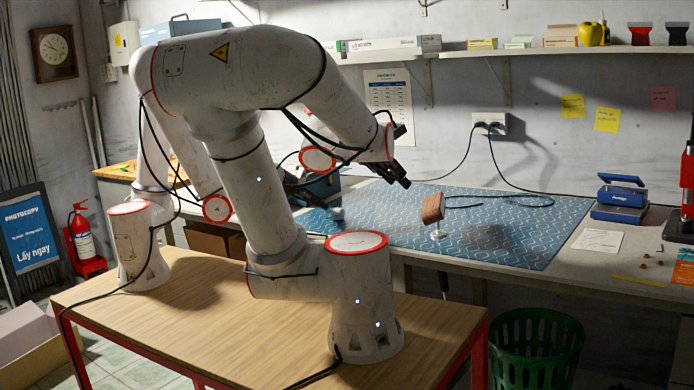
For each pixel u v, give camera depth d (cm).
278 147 241.8
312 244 94.9
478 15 167.7
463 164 186.9
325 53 68.1
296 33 67.0
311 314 112.3
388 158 102.9
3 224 277.7
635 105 145.4
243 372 92.7
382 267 90.9
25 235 288.2
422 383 85.1
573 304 174.7
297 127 74.5
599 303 168.6
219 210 128.5
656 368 160.8
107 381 217.7
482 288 182.0
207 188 127.6
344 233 98.2
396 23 187.2
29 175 311.8
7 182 300.1
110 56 314.4
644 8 135.8
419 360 91.7
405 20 184.6
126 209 129.9
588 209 145.7
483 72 172.5
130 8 287.4
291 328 107.1
